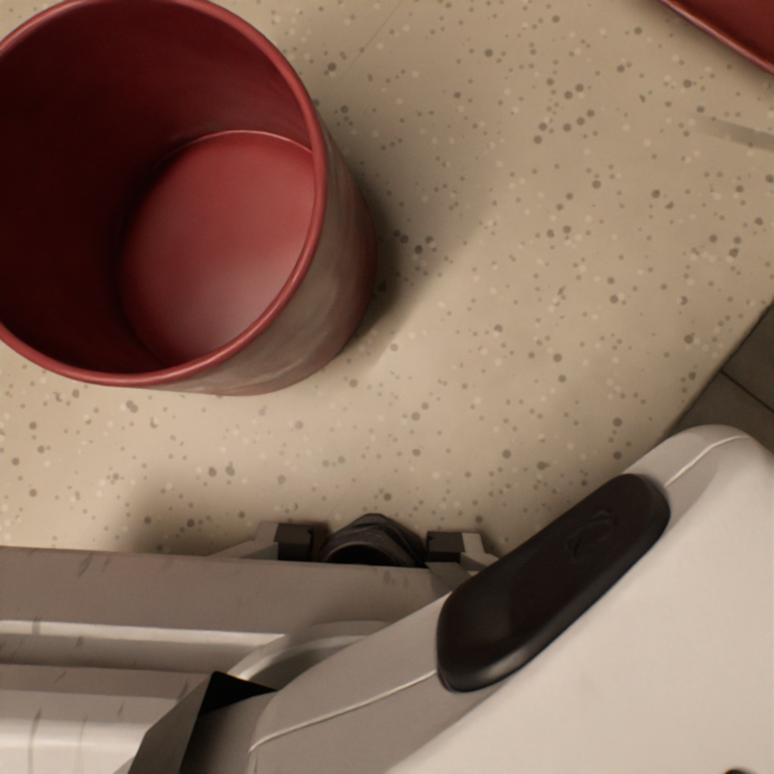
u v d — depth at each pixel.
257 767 0.107
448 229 0.295
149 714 0.165
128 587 0.210
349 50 0.300
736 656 0.103
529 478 0.290
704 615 0.102
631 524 0.108
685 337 0.289
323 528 0.295
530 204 0.294
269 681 0.167
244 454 0.297
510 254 0.294
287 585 0.216
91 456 0.301
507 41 0.296
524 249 0.293
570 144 0.294
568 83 0.294
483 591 0.119
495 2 0.297
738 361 1.188
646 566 0.102
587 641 0.100
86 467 0.301
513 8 0.297
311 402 0.296
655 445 0.290
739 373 1.187
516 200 0.294
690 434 0.118
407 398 0.294
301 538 0.266
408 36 0.299
